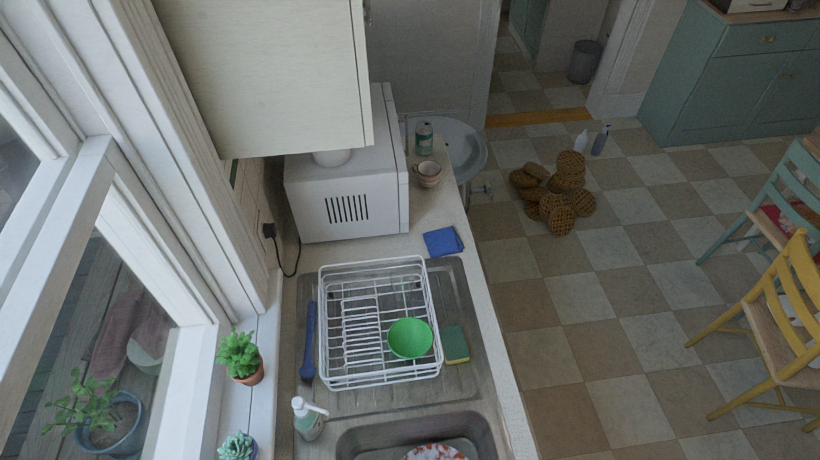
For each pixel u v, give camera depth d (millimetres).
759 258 2557
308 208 1307
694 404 2031
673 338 2238
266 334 1051
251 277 986
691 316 2318
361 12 706
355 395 1134
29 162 2451
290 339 1230
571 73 3658
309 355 1157
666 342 2224
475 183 2942
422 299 1317
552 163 3069
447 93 3045
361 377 1166
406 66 2850
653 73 3166
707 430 1960
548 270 2500
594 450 1906
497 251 2584
